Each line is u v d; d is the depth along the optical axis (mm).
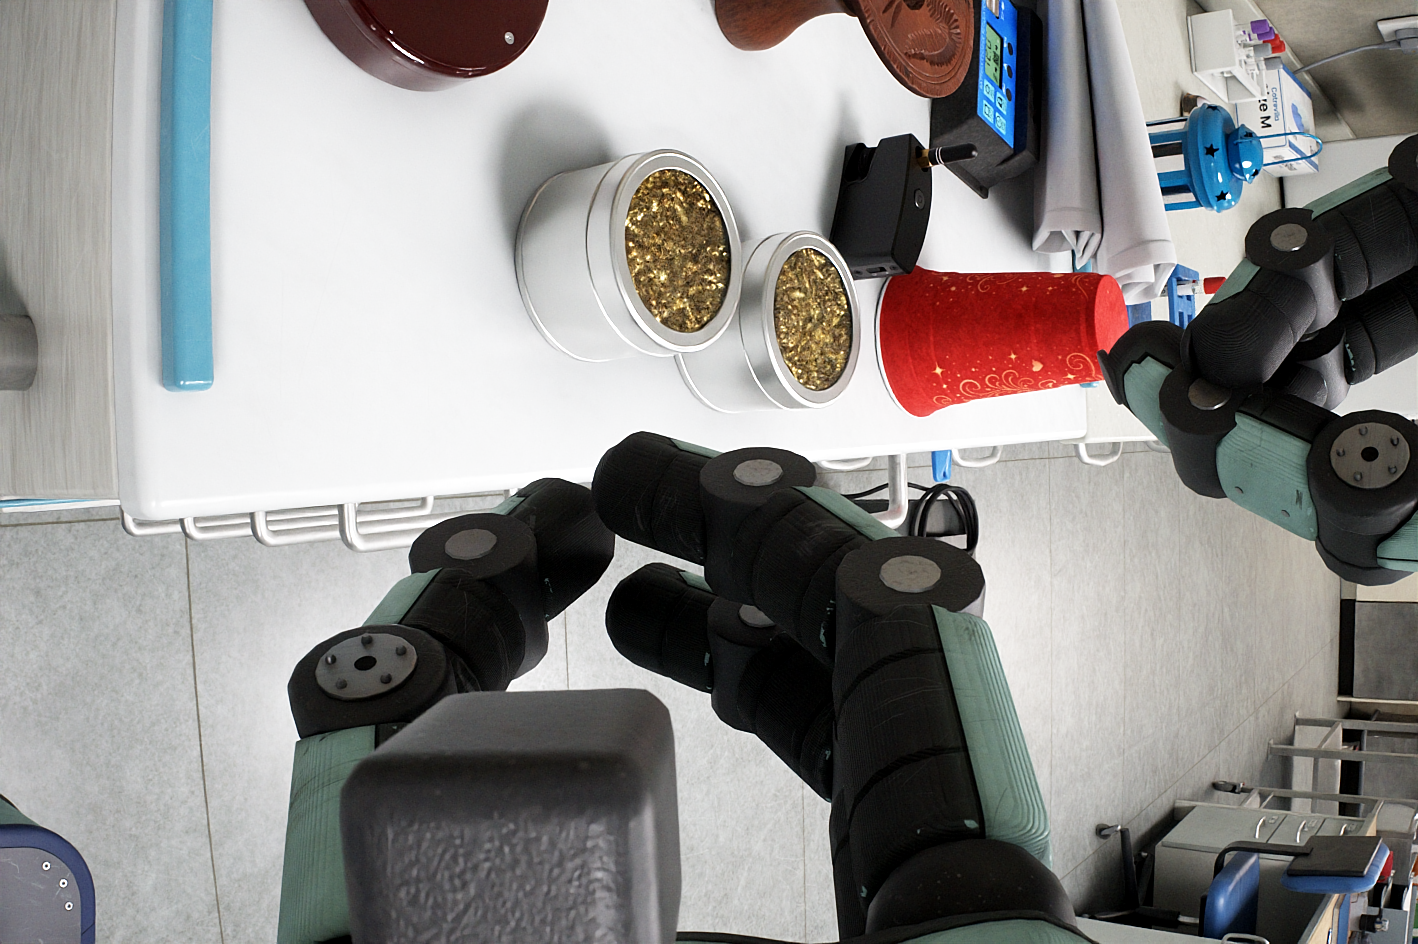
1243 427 246
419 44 345
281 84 332
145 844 1228
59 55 340
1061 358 547
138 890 1216
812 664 212
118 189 305
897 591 178
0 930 863
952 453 1277
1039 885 128
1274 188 1646
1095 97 654
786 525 198
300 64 337
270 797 1361
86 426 329
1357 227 246
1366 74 1651
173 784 1261
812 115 551
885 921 130
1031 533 3060
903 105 620
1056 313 542
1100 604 3459
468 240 390
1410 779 6430
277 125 332
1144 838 3830
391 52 342
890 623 171
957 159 543
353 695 178
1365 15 1400
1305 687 6004
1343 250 247
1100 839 3490
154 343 303
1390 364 271
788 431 531
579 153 431
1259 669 5111
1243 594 4852
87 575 1192
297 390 338
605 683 1821
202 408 314
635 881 62
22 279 362
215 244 317
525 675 1693
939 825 136
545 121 417
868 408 584
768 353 443
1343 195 252
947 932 117
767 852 2141
